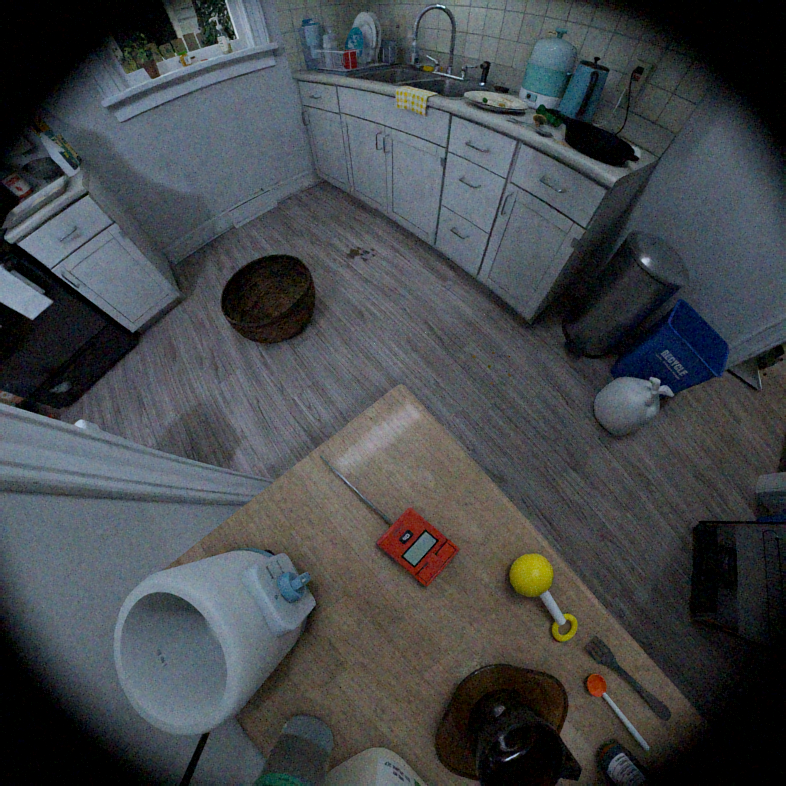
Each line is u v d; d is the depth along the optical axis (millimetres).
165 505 386
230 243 1763
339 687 223
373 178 1490
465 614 257
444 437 335
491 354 1379
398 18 970
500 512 300
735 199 610
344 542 289
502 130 733
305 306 1277
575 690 211
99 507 255
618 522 1052
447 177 1094
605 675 214
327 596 265
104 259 966
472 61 952
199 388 1318
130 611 132
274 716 205
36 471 184
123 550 250
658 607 879
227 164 1446
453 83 1000
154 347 1427
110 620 179
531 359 1371
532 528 295
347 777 164
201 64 873
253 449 1202
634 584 934
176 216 1473
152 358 1397
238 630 140
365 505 305
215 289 1583
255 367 1359
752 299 732
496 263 1262
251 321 1463
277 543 286
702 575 869
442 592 267
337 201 1911
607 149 576
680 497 1071
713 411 1250
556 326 1454
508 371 1344
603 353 1333
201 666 163
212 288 1588
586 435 1217
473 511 301
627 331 1110
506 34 774
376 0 965
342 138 1388
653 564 960
